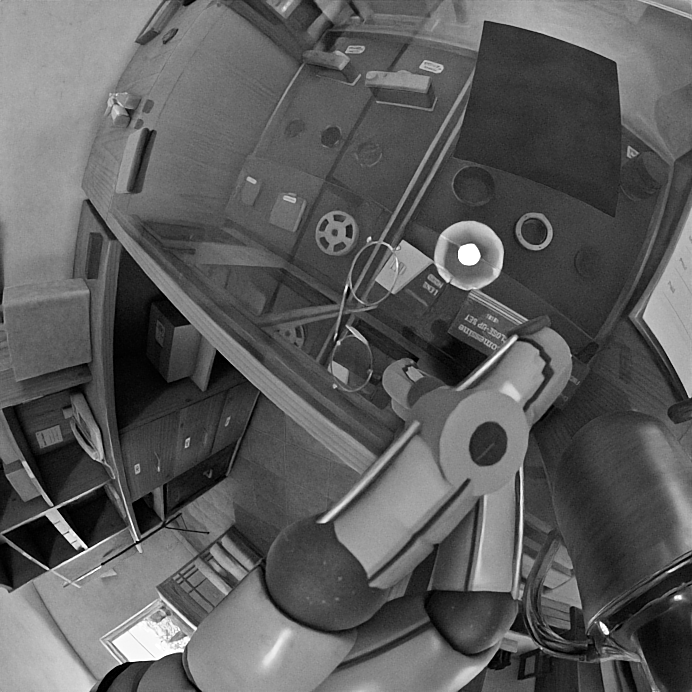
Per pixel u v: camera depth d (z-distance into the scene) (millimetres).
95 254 401
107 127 342
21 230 344
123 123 275
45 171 325
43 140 265
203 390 995
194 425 1029
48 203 387
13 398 337
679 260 68
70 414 739
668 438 57
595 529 58
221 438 1322
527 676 406
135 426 717
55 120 259
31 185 308
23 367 349
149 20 221
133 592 1814
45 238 431
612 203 91
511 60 90
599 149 85
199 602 2233
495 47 91
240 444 1710
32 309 343
